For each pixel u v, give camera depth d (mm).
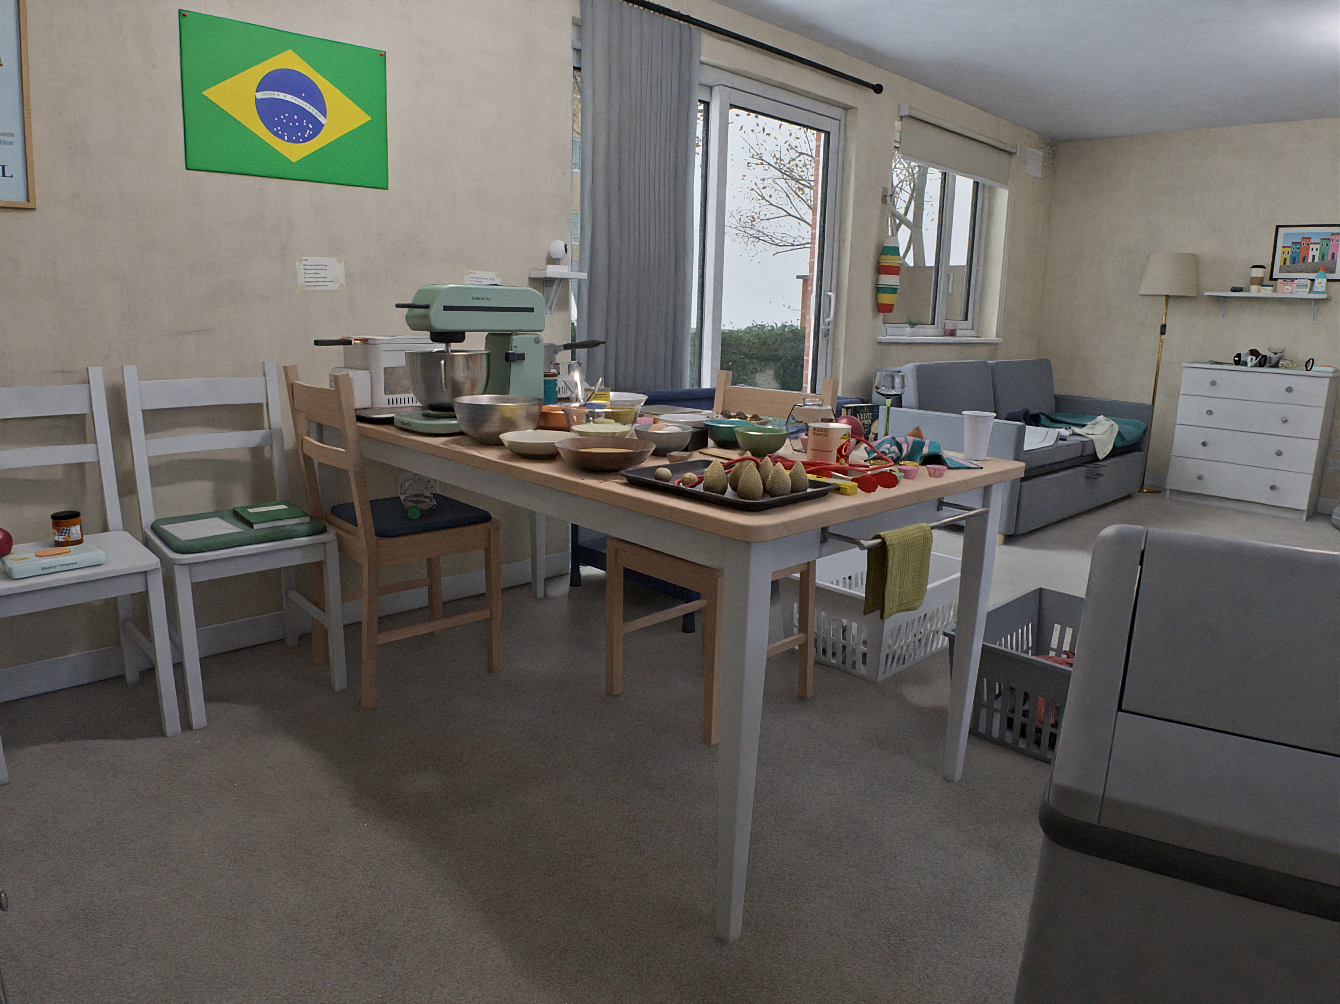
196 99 2212
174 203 2227
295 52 2360
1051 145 5714
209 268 2319
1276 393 4672
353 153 2533
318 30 2396
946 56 4002
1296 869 618
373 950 1356
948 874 1589
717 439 1854
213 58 2220
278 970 1301
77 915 1389
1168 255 5069
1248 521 4638
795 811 1795
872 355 4628
